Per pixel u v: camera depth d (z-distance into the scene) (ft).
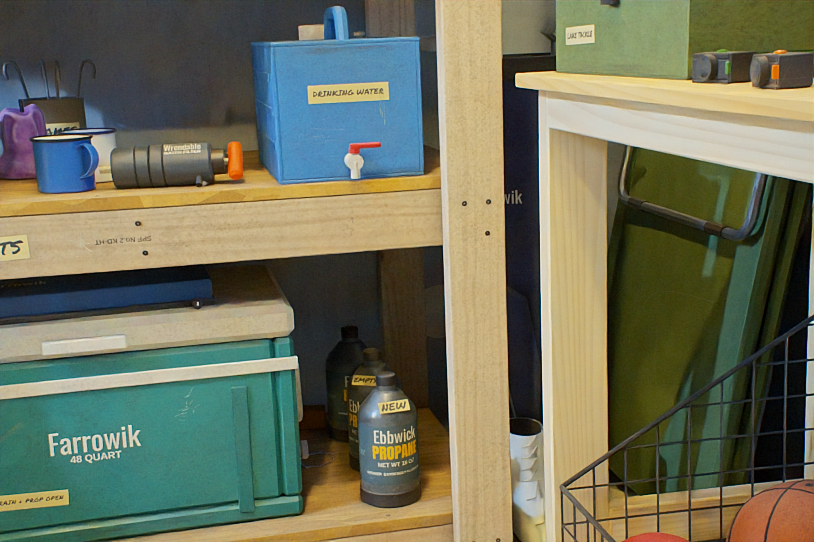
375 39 5.662
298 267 7.651
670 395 6.956
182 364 5.936
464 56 5.591
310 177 5.733
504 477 6.092
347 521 6.149
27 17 7.011
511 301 6.911
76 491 5.961
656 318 7.214
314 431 7.535
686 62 4.186
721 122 3.764
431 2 7.474
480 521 6.115
